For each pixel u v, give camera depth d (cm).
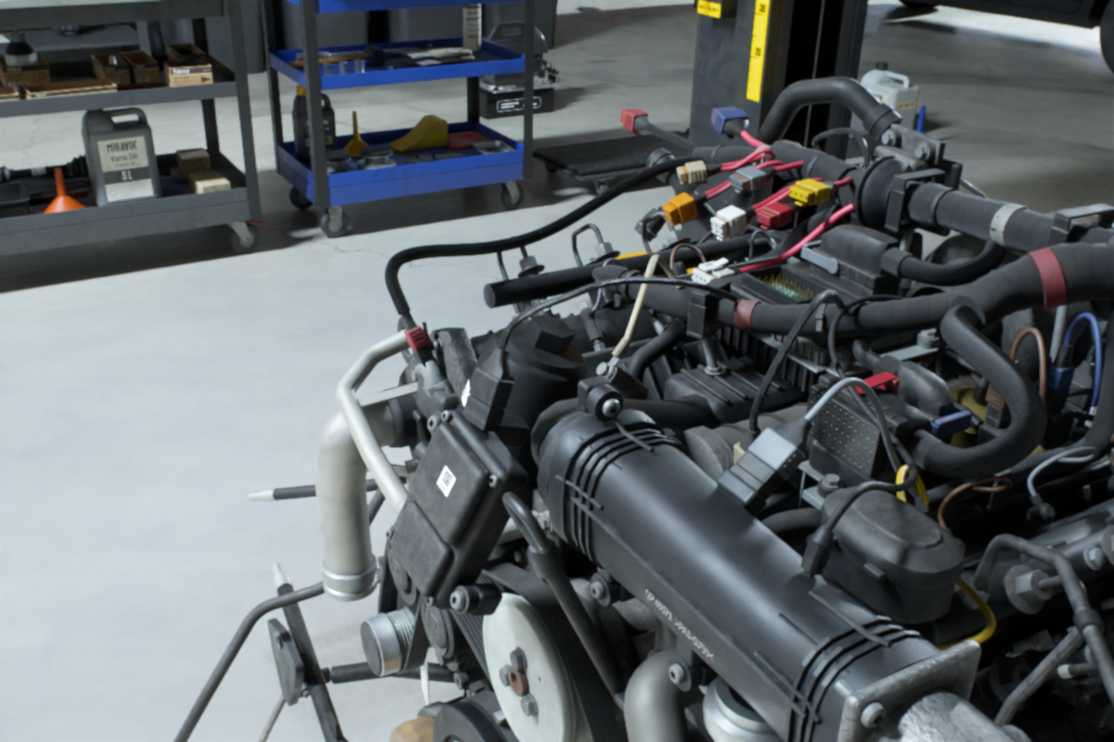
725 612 55.6
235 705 177.6
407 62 386.5
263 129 500.9
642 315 110.7
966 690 50.7
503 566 86.1
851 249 94.6
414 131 406.3
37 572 207.0
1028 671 66.7
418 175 375.4
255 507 228.4
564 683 75.5
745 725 56.9
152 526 221.3
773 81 263.2
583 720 77.6
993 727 47.2
